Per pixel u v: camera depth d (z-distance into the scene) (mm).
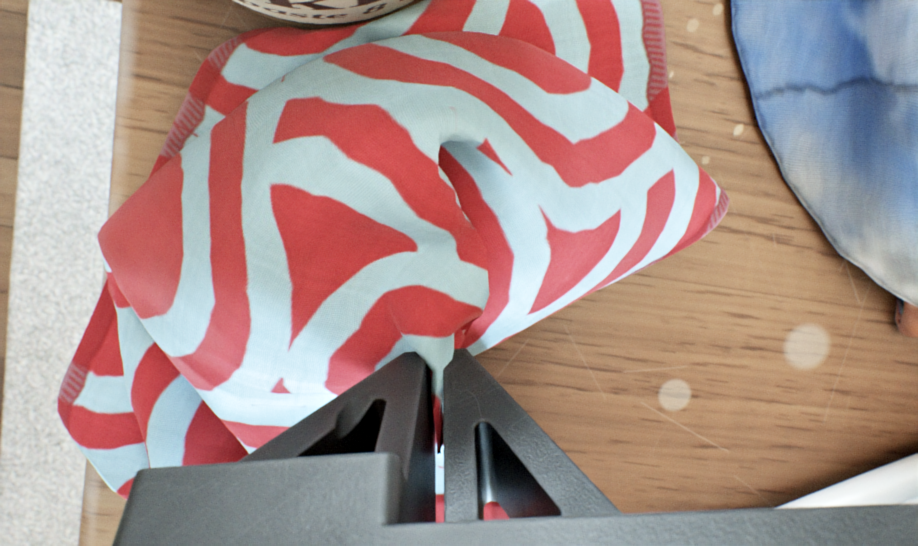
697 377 201
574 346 196
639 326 197
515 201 126
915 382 207
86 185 938
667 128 185
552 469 113
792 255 197
